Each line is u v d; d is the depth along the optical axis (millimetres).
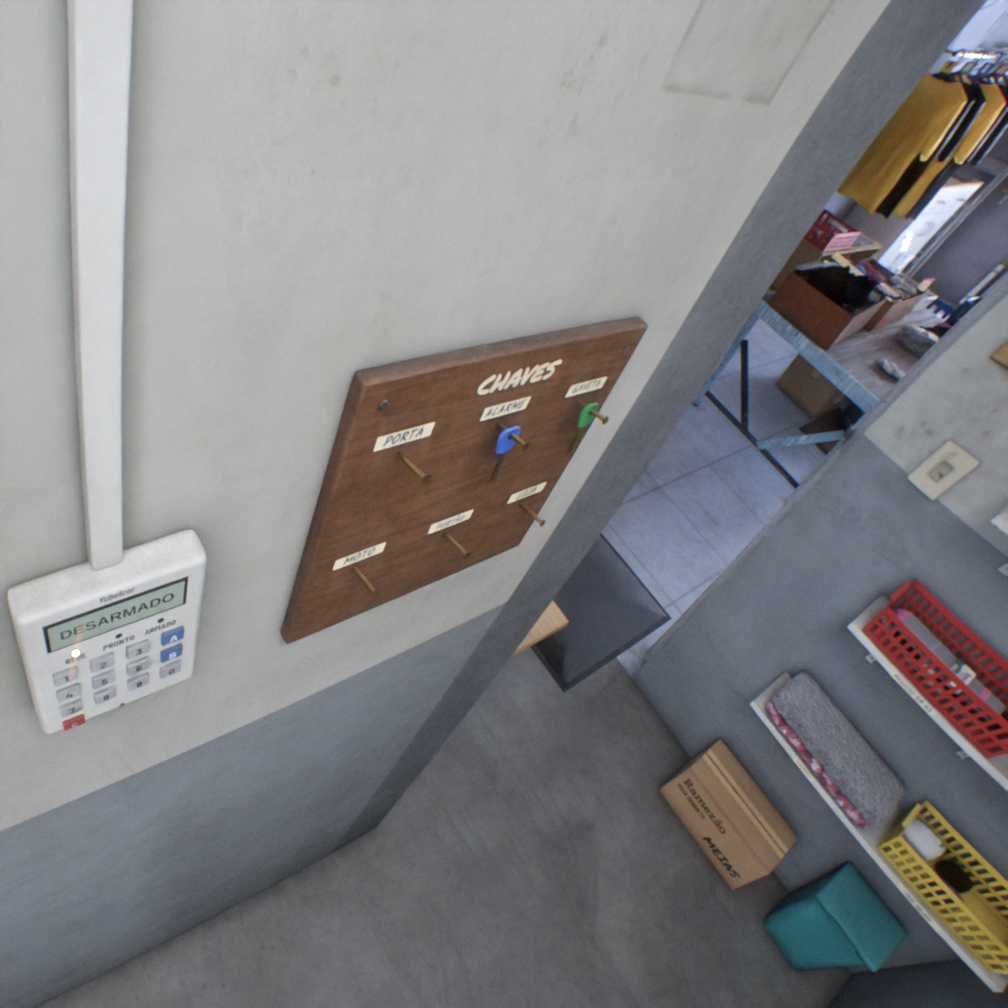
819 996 1768
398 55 275
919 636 1393
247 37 239
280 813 1151
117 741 623
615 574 2592
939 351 1390
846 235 4486
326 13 247
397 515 555
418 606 770
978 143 4144
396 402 442
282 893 1692
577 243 439
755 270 609
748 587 1852
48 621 396
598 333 516
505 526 695
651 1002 1681
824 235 4436
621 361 566
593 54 325
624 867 1902
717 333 668
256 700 723
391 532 571
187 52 233
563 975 1689
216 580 512
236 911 1643
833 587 1634
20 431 321
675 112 388
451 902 1758
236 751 807
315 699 816
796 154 495
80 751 599
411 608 763
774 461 3175
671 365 664
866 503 1515
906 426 1400
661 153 411
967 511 1344
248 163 281
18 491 348
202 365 354
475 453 548
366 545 565
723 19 350
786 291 2844
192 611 473
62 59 213
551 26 300
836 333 2736
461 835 1875
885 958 1595
